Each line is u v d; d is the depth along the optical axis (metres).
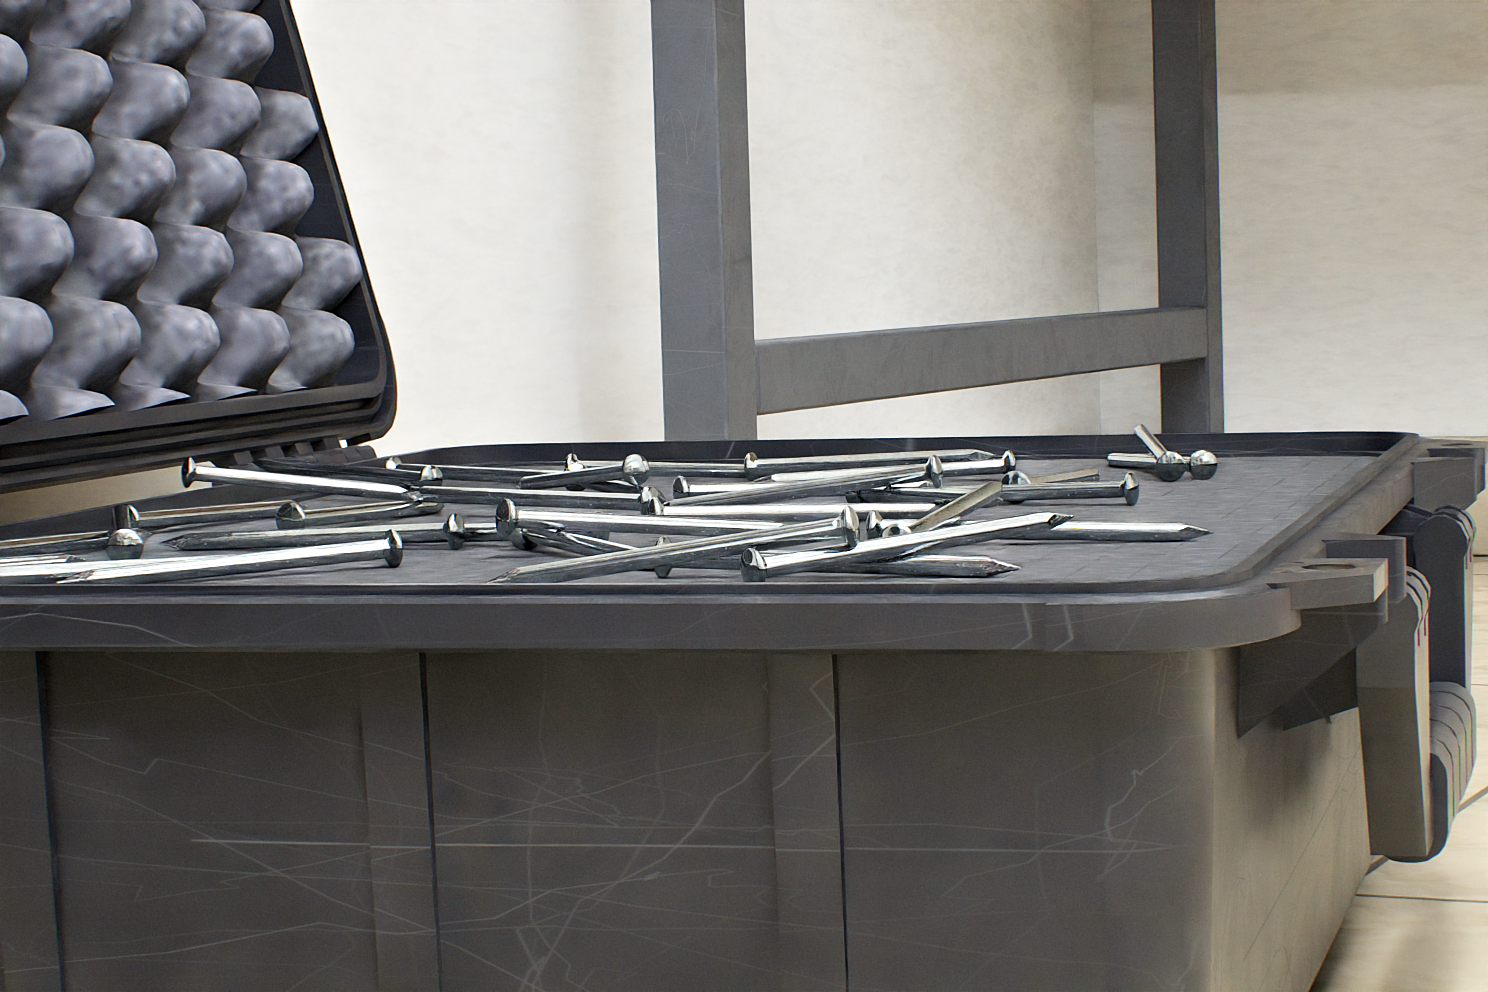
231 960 0.632
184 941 0.634
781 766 0.595
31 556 0.727
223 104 1.026
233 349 0.997
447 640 0.600
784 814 0.596
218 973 0.633
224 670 0.625
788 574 0.650
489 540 0.766
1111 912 0.585
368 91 1.285
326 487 0.902
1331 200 1.963
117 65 0.978
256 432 0.983
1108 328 1.767
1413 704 0.687
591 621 0.592
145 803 0.633
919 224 1.778
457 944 0.619
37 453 0.852
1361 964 0.854
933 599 0.576
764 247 1.606
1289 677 0.624
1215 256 1.932
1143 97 2.008
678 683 0.602
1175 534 0.724
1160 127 1.922
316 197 1.082
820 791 0.594
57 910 0.639
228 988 0.632
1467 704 0.819
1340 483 0.886
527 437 1.399
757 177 1.598
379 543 0.717
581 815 0.609
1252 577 0.593
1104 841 0.584
